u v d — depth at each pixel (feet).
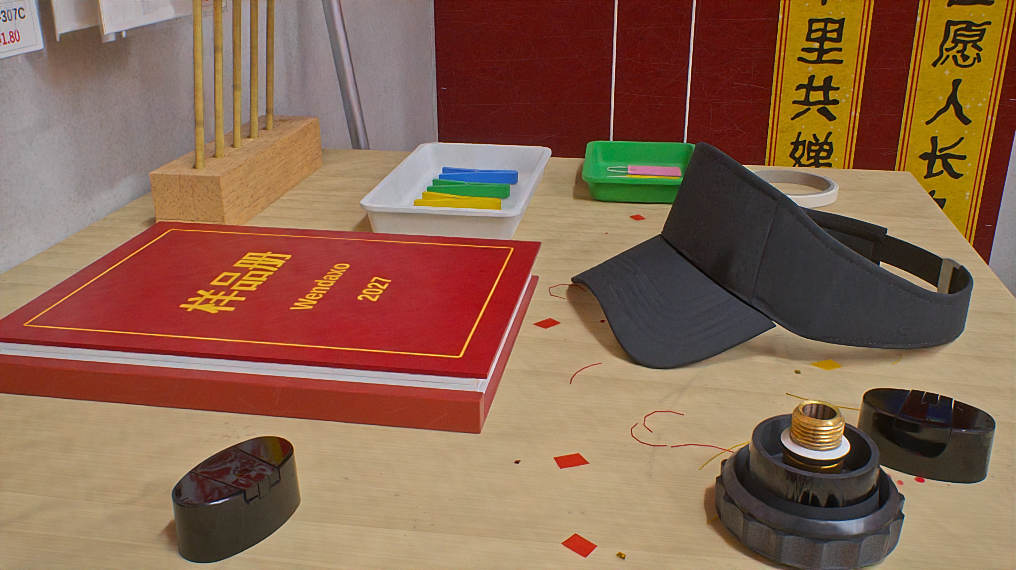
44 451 1.519
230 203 2.486
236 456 1.341
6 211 2.264
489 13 5.961
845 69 5.734
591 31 5.900
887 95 5.755
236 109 2.670
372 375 1.624
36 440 1.550
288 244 2.183
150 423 1.599
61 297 1.895
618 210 2.683
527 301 2.055
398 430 1.577
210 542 1.252
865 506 1.249
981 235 5.975
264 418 1.614
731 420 1.605
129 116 2.756
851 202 2.749
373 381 1.628
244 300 1.879
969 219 5.945
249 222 2.591
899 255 2.217
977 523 1.340
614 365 1.794
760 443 1.299
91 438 1.555
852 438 1.335
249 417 1.617
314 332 1.740
